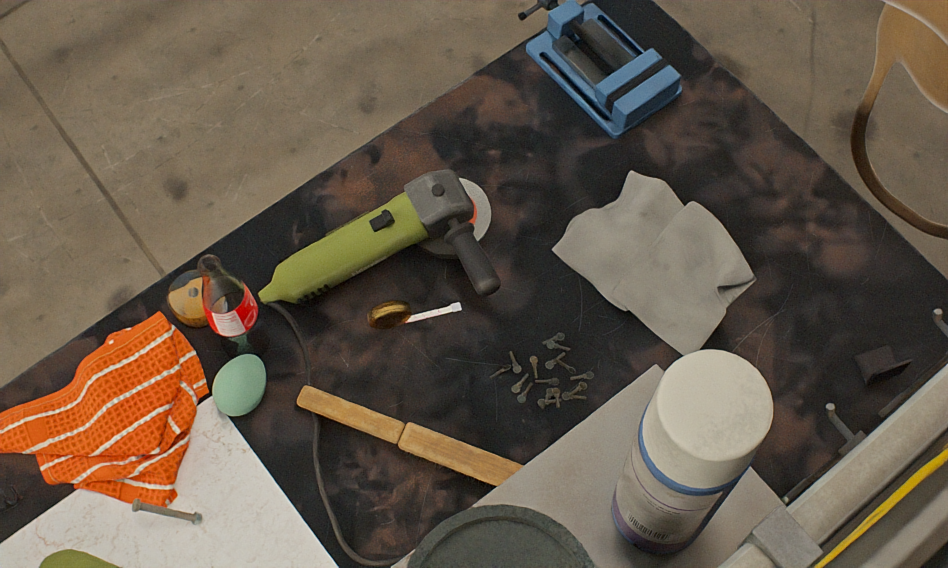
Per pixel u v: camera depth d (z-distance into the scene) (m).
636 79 1.503
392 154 1.518
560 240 1.450
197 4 2.645
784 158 1.509
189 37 2.603
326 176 1.505
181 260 2.351
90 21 2.630
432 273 1.441
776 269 1.437
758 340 1.395
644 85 1.499
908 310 1.410
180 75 2.556
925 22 1.388
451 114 1.544
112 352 1.354
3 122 2.510
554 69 1.575
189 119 2.503
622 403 0.815
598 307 1.418
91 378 1.338
